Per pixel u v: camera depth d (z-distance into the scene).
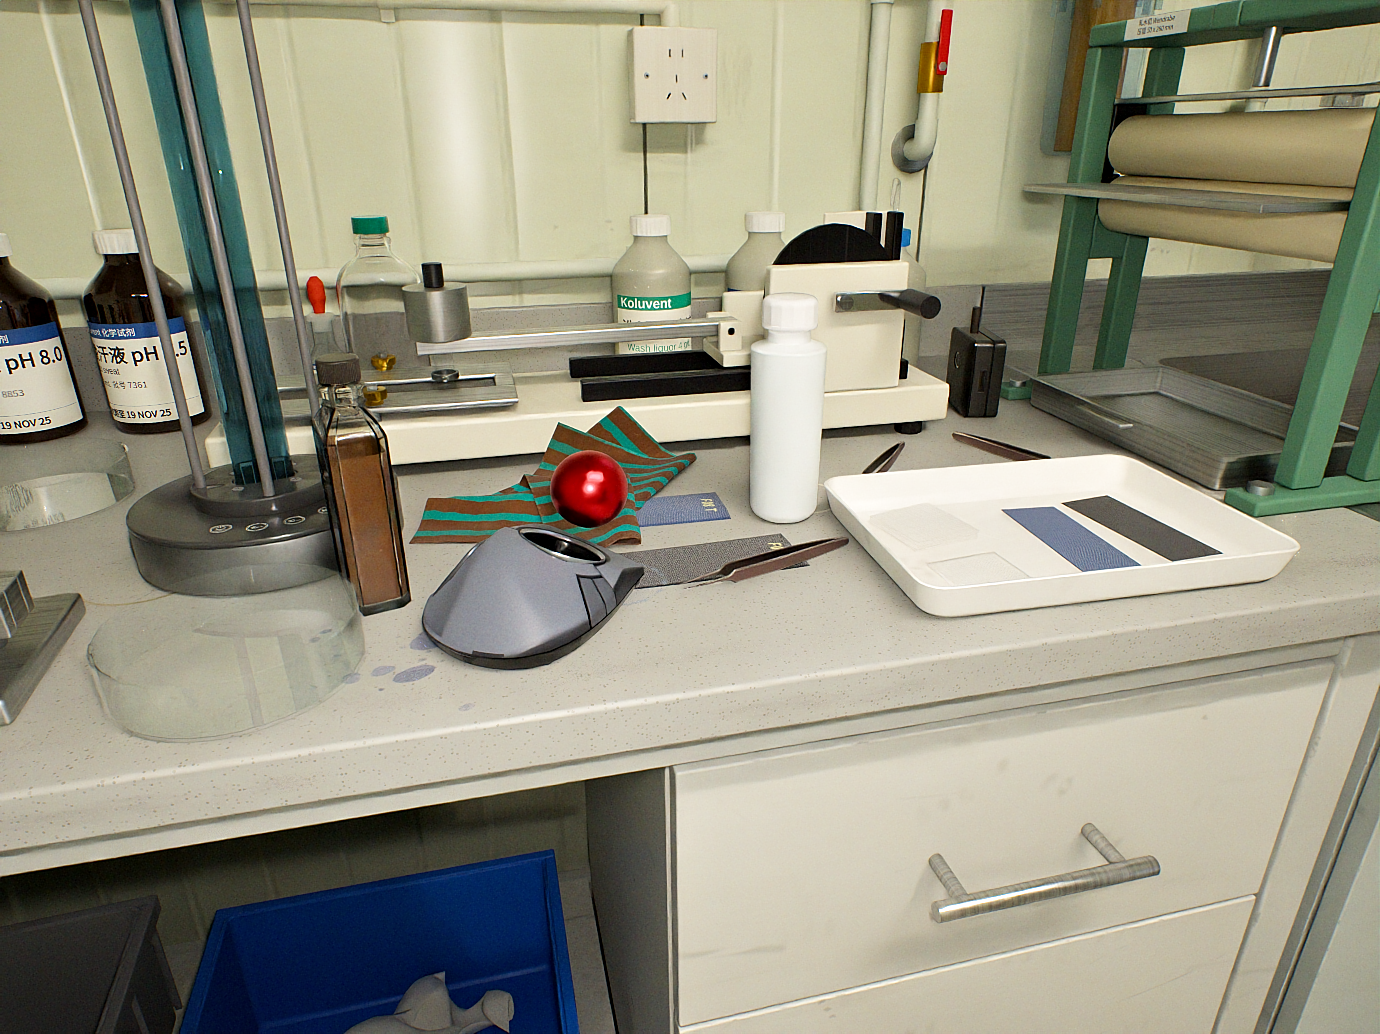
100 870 1.096
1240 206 0.568
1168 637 0.482
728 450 0.743
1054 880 0.529
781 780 0.498
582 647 0.458
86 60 0.783
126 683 0.430
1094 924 0.620
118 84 0.795
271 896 1.171
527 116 0.885
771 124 0.944
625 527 0.575
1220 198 0.598
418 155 0.875
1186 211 0.711
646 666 0.441
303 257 0.885
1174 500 0.602
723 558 0.552
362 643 0.463
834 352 0.727
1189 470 0.670
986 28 0.959
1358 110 0.584
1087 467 0.652
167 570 0.506
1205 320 1.131
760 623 0.480
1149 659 0.485
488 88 0.867
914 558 0.546
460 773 0.406
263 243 0.872
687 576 0.530
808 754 0.495
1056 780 0.553
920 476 0.626
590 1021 1.000
